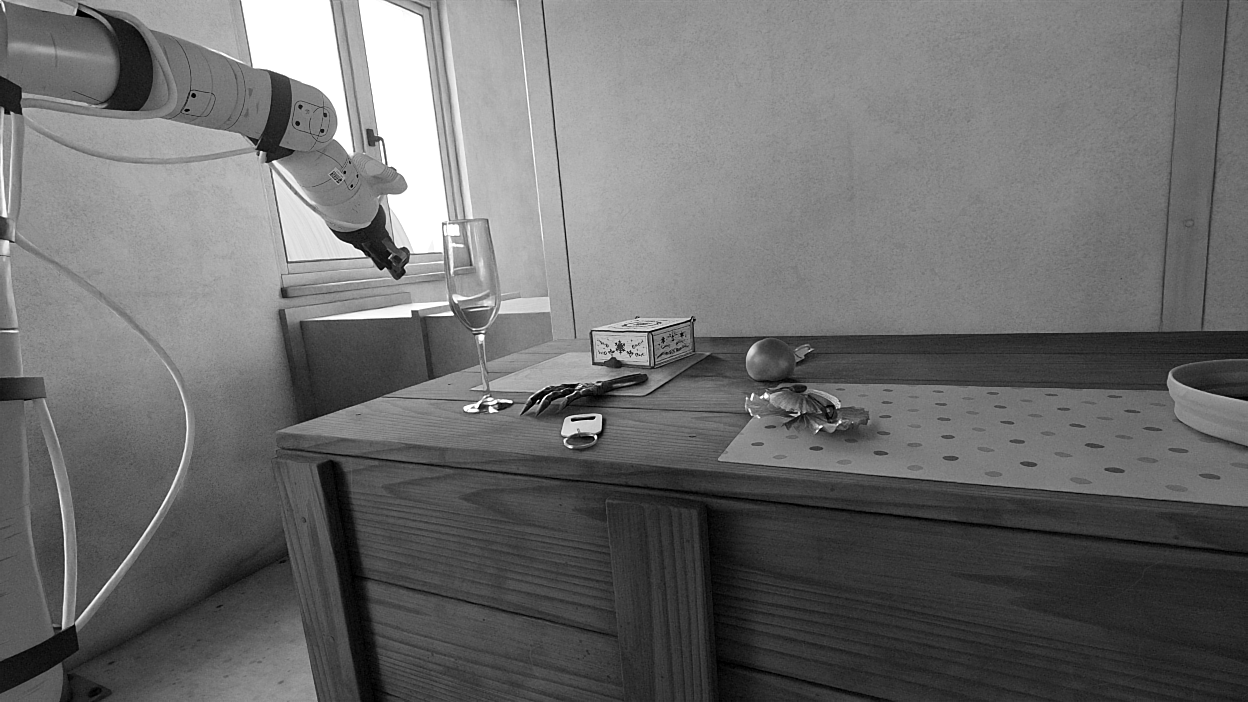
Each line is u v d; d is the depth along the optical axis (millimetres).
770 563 438
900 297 986
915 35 908
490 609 576
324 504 626
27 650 357
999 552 370
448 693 624
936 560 387
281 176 681
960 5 877
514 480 530
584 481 504
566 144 1196
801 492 419
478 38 2594
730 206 1078
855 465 432
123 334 1425
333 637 664
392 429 637
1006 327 929
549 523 522
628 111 1127
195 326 1568
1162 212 824
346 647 657
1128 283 854
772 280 1071
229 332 1646
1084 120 841
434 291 2352
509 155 2792
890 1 914
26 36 421
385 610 643
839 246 1012
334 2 2012
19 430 367
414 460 581
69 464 1333
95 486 1376
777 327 1083
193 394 1563
